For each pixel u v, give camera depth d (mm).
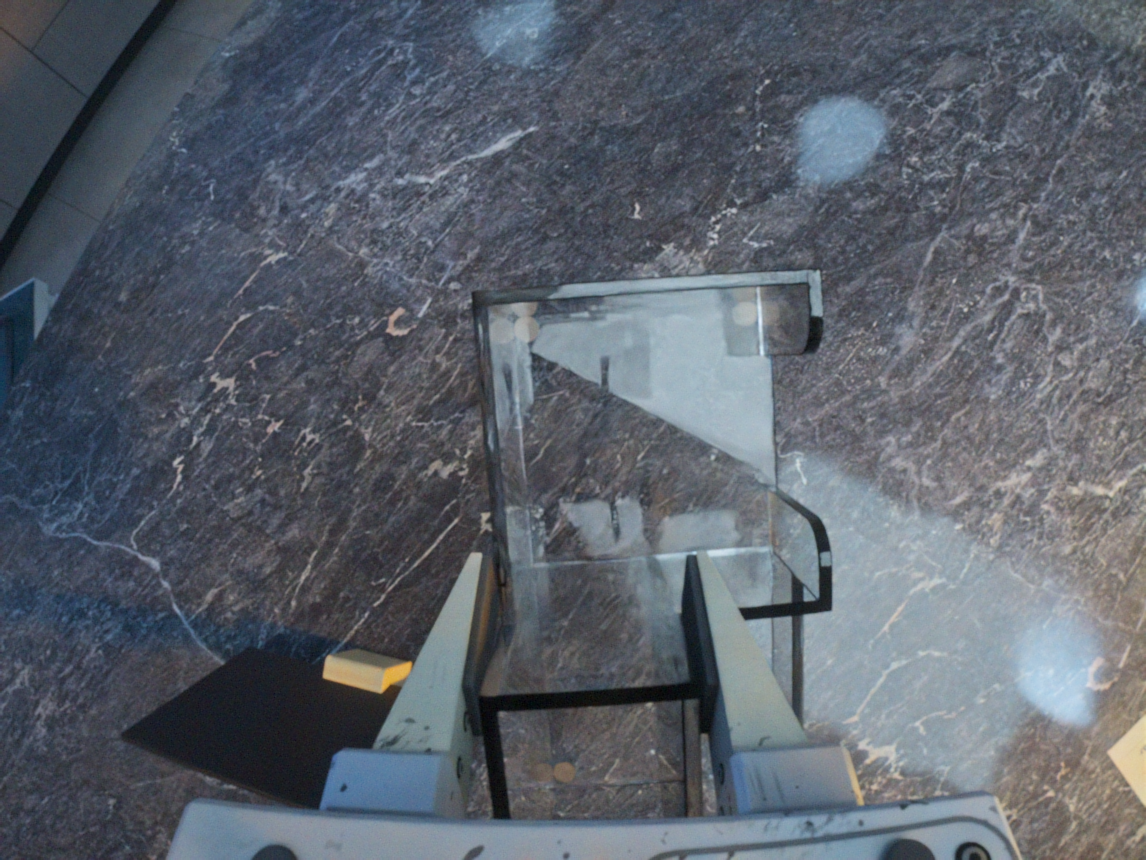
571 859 73
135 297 472
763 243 405
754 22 438
